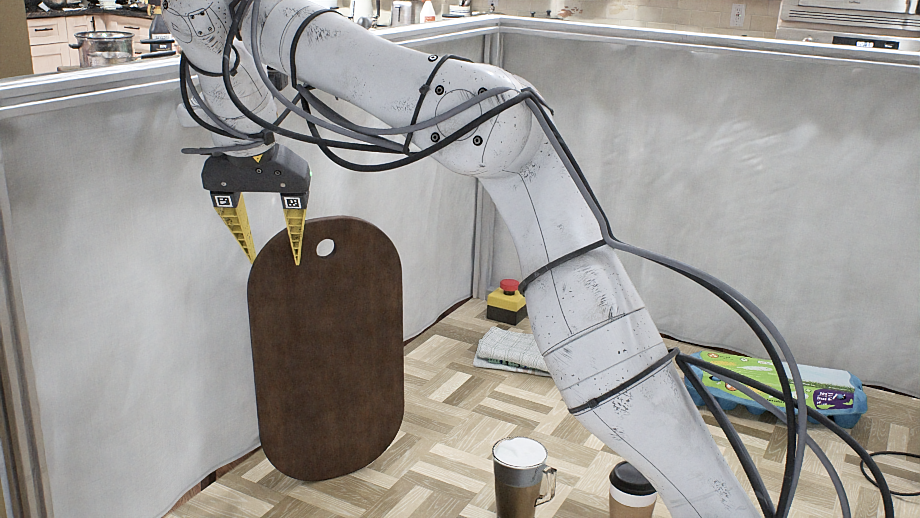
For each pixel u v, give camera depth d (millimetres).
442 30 1544
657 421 665
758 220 1658
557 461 1363
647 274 1786
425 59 712
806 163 1578
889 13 3816
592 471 1342
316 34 766
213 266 1205
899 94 1482
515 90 692
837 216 1584
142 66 981
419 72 710
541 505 1257
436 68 703
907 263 1555
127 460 1123
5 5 964
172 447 1200
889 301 1585
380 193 1544
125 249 1054
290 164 1010
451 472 1324
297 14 781
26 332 908
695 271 648
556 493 1285
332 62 755
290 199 1042
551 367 695
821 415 622
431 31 1511
